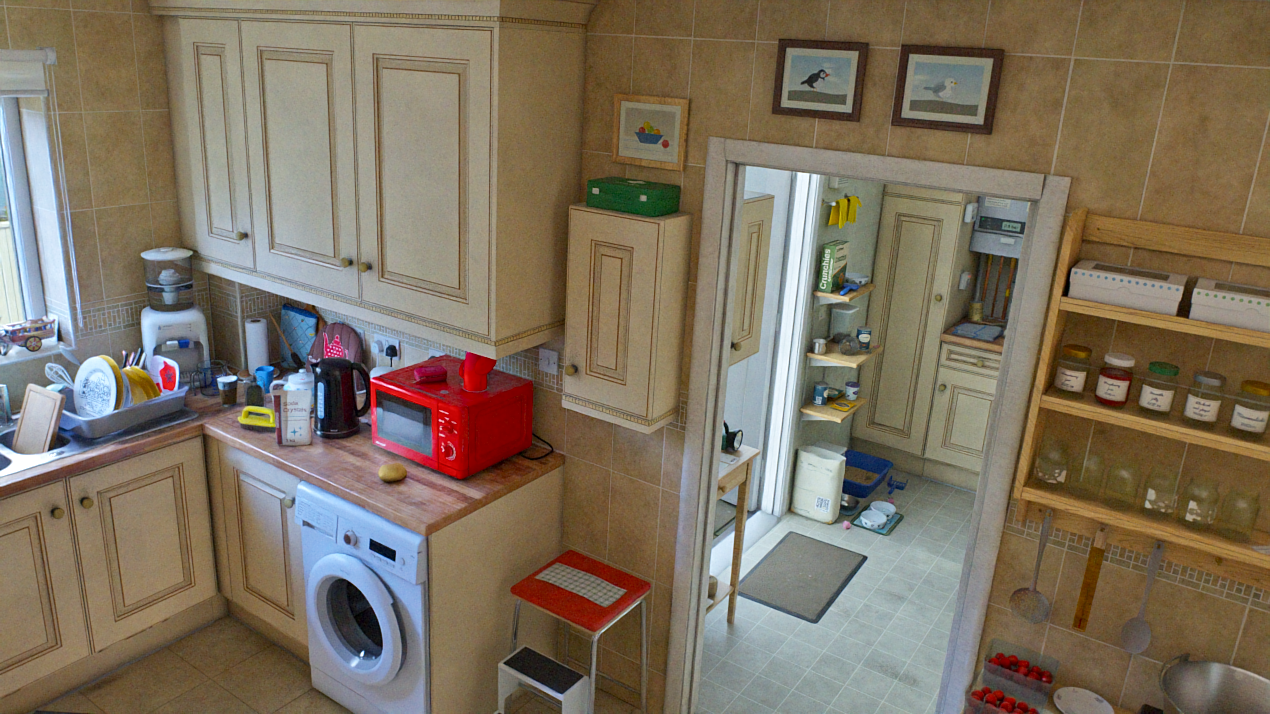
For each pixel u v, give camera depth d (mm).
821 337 4791
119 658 3394
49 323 3473
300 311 3920
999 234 5079
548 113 2782
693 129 2713
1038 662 2469
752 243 3334
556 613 2915
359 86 2899
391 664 2938
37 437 3151
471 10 2565
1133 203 2103
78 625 3172
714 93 2648
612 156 2870
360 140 2951
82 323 3516
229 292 3849
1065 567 2373
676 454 3011
